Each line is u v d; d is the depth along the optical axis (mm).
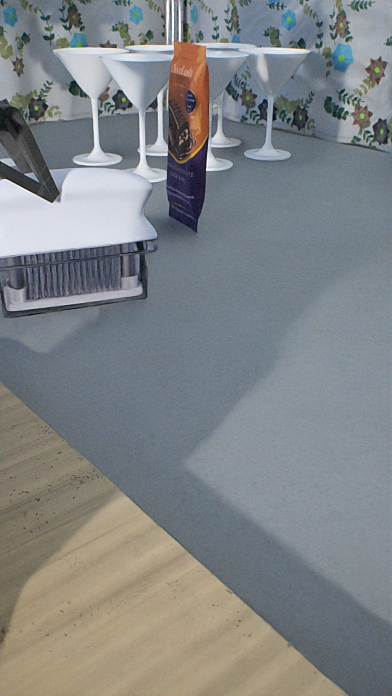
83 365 499
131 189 554
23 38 1327
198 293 621
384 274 669
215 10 1422
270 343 534
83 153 1146
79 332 547
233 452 407
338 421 438
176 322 566
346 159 1131
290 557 332
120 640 270
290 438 421
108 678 255
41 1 1321
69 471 364
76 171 541
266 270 675
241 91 1419
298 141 1263
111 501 343
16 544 315
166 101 1563
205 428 429
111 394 464
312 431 428
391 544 341
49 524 328
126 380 481
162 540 319
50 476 360
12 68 1315
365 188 964
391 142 1175
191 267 679
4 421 405
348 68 1204
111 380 480
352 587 316
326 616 301
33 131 1317
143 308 590
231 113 1472
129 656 263
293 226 803
